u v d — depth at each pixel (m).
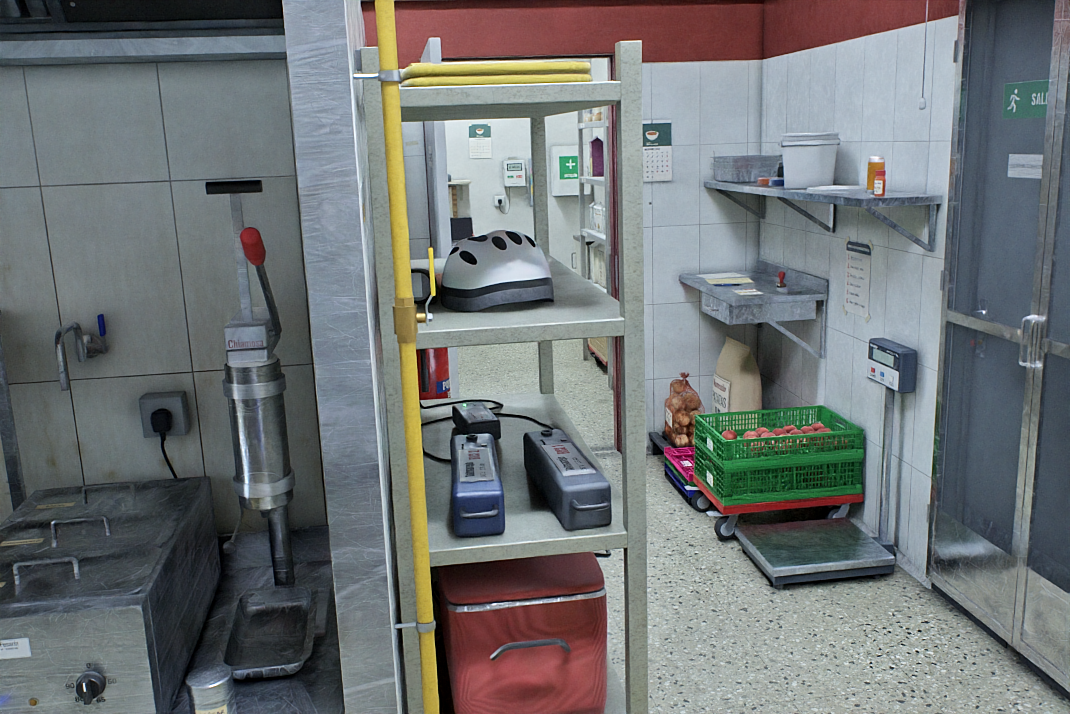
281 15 1.772
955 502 3.322
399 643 1.868
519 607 1.749
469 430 2.187
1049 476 2.966
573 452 1.842
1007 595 3.060
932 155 3.354
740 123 4.848
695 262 4.969
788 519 4.193
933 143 3.343
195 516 1.831
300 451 2.113
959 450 3.398
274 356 1.694
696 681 2.979
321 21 1.231
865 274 3.884
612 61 4.727
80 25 1.730
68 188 1.929
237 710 1.576
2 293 1.953
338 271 1.302
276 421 1.690
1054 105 2.685
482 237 1.752
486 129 8.689
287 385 2.078
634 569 1.695
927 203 3.293
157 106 1.920
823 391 4.352
